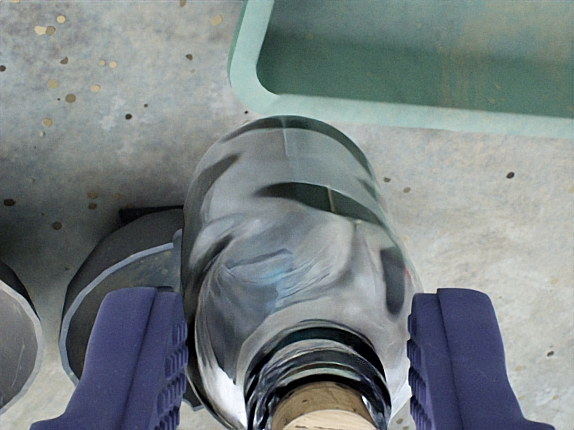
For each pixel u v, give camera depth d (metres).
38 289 0.424
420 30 0.386
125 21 0.362
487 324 0.161
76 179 0.396
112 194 0.404
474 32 0.392
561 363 0.531
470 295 0.168
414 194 0.440
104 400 0.145
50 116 0.377
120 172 0.399
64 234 0.410
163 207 0.412
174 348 0.166
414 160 0.429
